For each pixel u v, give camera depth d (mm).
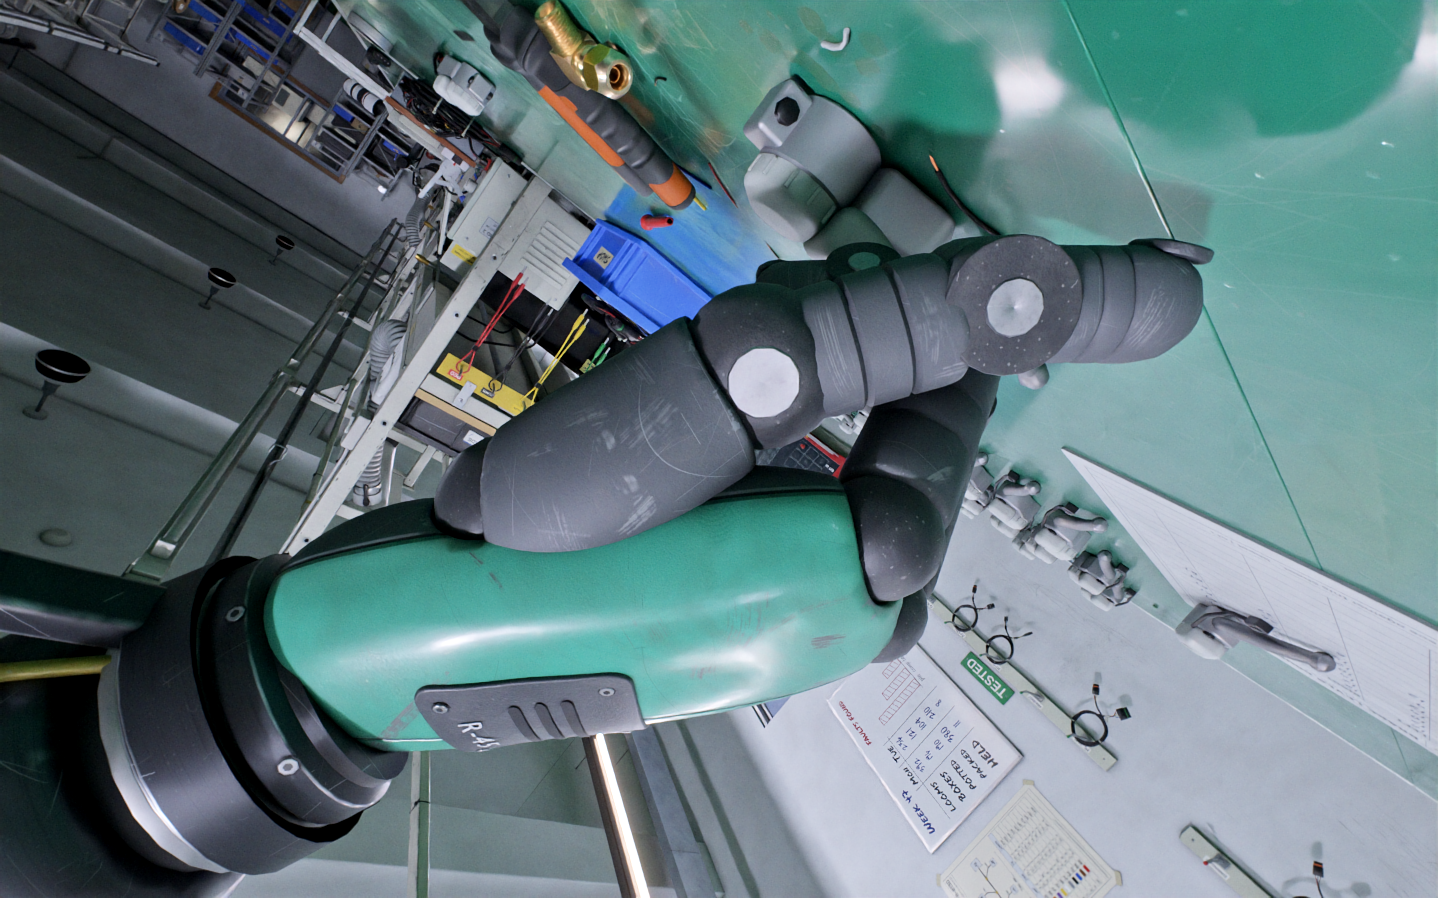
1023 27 108
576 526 102
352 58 9656
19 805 95
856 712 3232
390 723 117
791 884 3057
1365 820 1837
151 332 4950
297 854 117
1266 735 2083
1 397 3397
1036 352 102
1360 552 206
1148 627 2473
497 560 106
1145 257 101
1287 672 500
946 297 100
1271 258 117
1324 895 1826
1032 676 2704
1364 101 81
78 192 5562
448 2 385
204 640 113
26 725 100
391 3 531
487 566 106
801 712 3496
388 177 9873
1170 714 2294
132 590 113
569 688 111
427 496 4957
